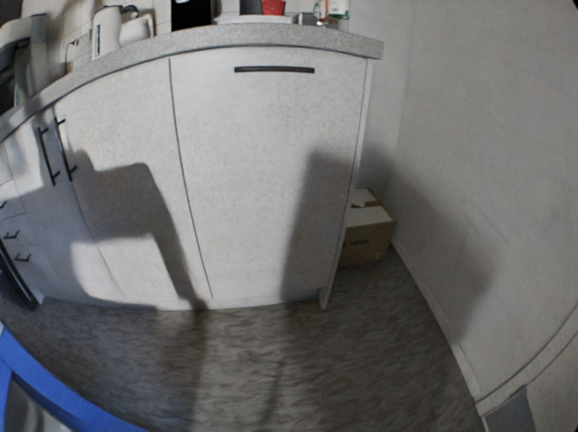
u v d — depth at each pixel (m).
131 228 0.557
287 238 0.670
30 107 0.244
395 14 0.744
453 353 0.681
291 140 0.509
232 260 0.683
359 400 0.618
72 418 0.266
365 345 0.788
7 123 0.213
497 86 0.414
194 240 0.618
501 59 0.351
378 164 1.211
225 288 0.751
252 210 0.597
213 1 0.649
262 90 0.436
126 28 0.314
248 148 0.503
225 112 0.449
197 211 0.569
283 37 0.349
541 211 0.306
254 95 0.440
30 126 0.293
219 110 0.444
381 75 0.927
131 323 0.790
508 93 0.372
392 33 0.803
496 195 0.514
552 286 0.236
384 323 0.858
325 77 0.438
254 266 0.712
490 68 0.419
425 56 0.758
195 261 0.662
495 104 0.448
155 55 0.318
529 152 0.336
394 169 1.196
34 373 0.091
